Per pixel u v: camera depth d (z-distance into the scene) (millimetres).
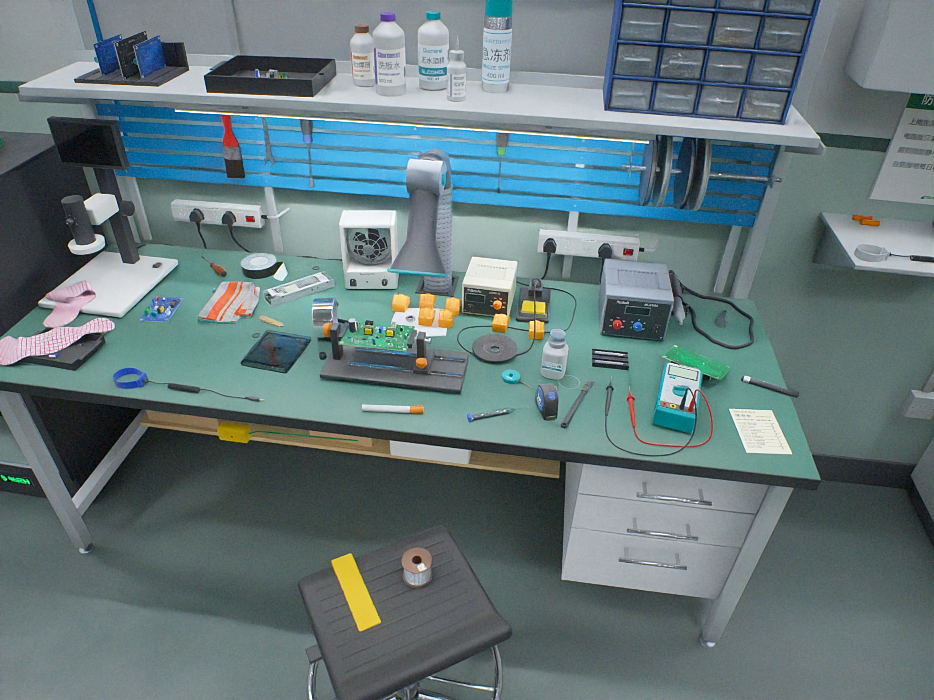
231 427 1537
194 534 2115
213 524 2149
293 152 1856
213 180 1945
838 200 1767
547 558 2077
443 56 1533
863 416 2182
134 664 1764
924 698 1728
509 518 2200
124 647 1802
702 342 1730
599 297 1849
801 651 1837
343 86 1589
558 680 1764
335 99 1503
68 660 1764
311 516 2187
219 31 1737
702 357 1633
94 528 2120
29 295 1828
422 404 1512
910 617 1924
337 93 1542
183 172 1943
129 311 1786
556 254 1992
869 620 1916
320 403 1506
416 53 1702
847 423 2209
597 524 1628
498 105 1491
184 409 1499
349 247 1875
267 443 2451
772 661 1813
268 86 1508
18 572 1978
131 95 1543
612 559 1702
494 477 2344
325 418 1467
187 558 2041
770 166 1692
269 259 1967
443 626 1331
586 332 1754
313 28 1700
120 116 1863
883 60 1411
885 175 1705
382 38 1449
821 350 2055
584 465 1512
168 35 1761
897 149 1661
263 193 2010
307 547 2088
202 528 2135
